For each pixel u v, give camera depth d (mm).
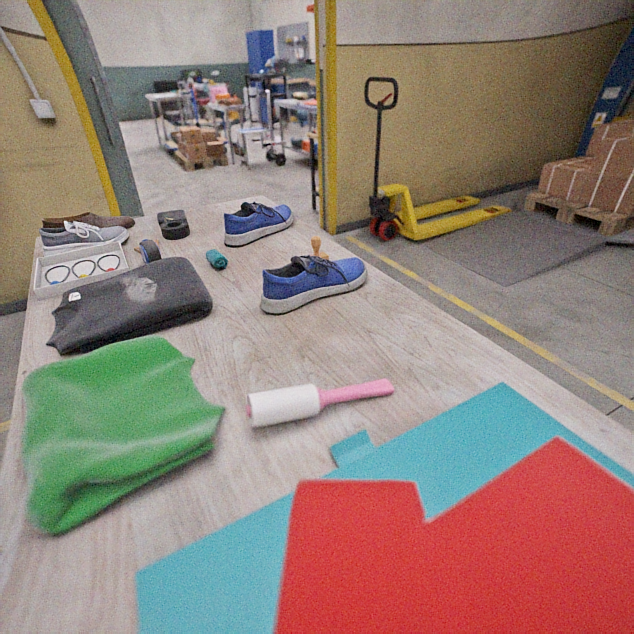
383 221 3250
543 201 3471
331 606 383
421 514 459
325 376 678
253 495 497
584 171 3261
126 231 1196
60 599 412
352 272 911
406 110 3221
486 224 3428
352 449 540
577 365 1945
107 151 2520
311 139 3658
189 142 5391
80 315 816
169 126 9427
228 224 1125
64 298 887
